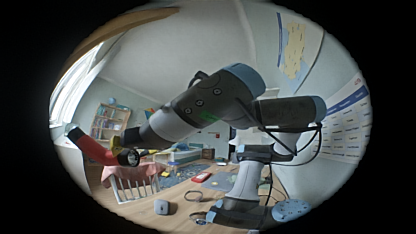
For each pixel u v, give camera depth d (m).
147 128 0.106
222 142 3.963
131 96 2.256
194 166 2.418
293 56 0.255
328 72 0.127
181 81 1.949
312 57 0.154
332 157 0.118
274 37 0.320
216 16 0.510
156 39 0.819
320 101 0.094
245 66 0.081
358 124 0.058
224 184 0.451
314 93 0.224
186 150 3.177
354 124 0.070
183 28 0.689
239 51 1.068
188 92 0.096
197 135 4.526
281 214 0.054
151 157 2.620
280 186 0.361
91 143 0.118
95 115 1.322
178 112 0.095
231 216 0.087
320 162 0.166
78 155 0.377
